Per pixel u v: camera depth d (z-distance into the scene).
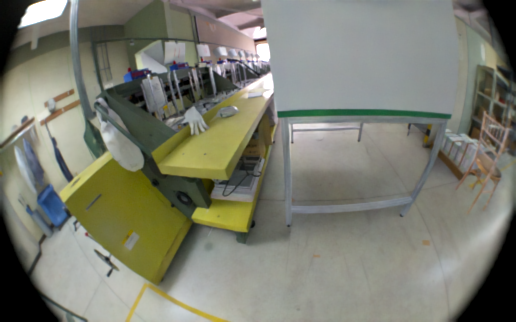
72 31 0.342
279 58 0.530
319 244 0.875
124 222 0.662
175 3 2.057
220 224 0.829
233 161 0.577
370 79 0.482
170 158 0.623
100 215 0.544
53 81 0.862
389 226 0.805
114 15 1.501
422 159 1.266
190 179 0.662
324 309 0.480
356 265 0.662
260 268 0.796
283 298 0.597
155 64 4.420
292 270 0.752
